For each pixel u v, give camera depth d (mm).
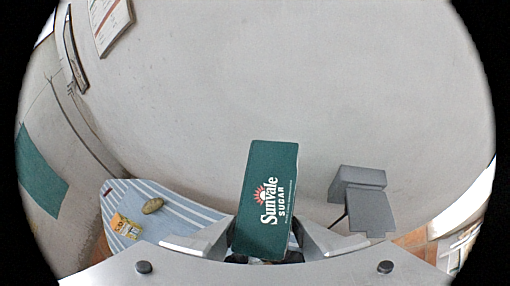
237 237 89
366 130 149
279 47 122
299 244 81
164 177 655
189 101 213
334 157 200
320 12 85
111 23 111
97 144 1114
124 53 170
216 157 307
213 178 400
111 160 1334
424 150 120
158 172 636
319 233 70
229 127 227
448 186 118
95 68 224
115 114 370
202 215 383
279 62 134
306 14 91
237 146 255
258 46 127
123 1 82
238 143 248
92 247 753
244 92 173
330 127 167
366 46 89
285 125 190
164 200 425
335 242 51
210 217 377
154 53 161
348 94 130
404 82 90
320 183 257
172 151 373
